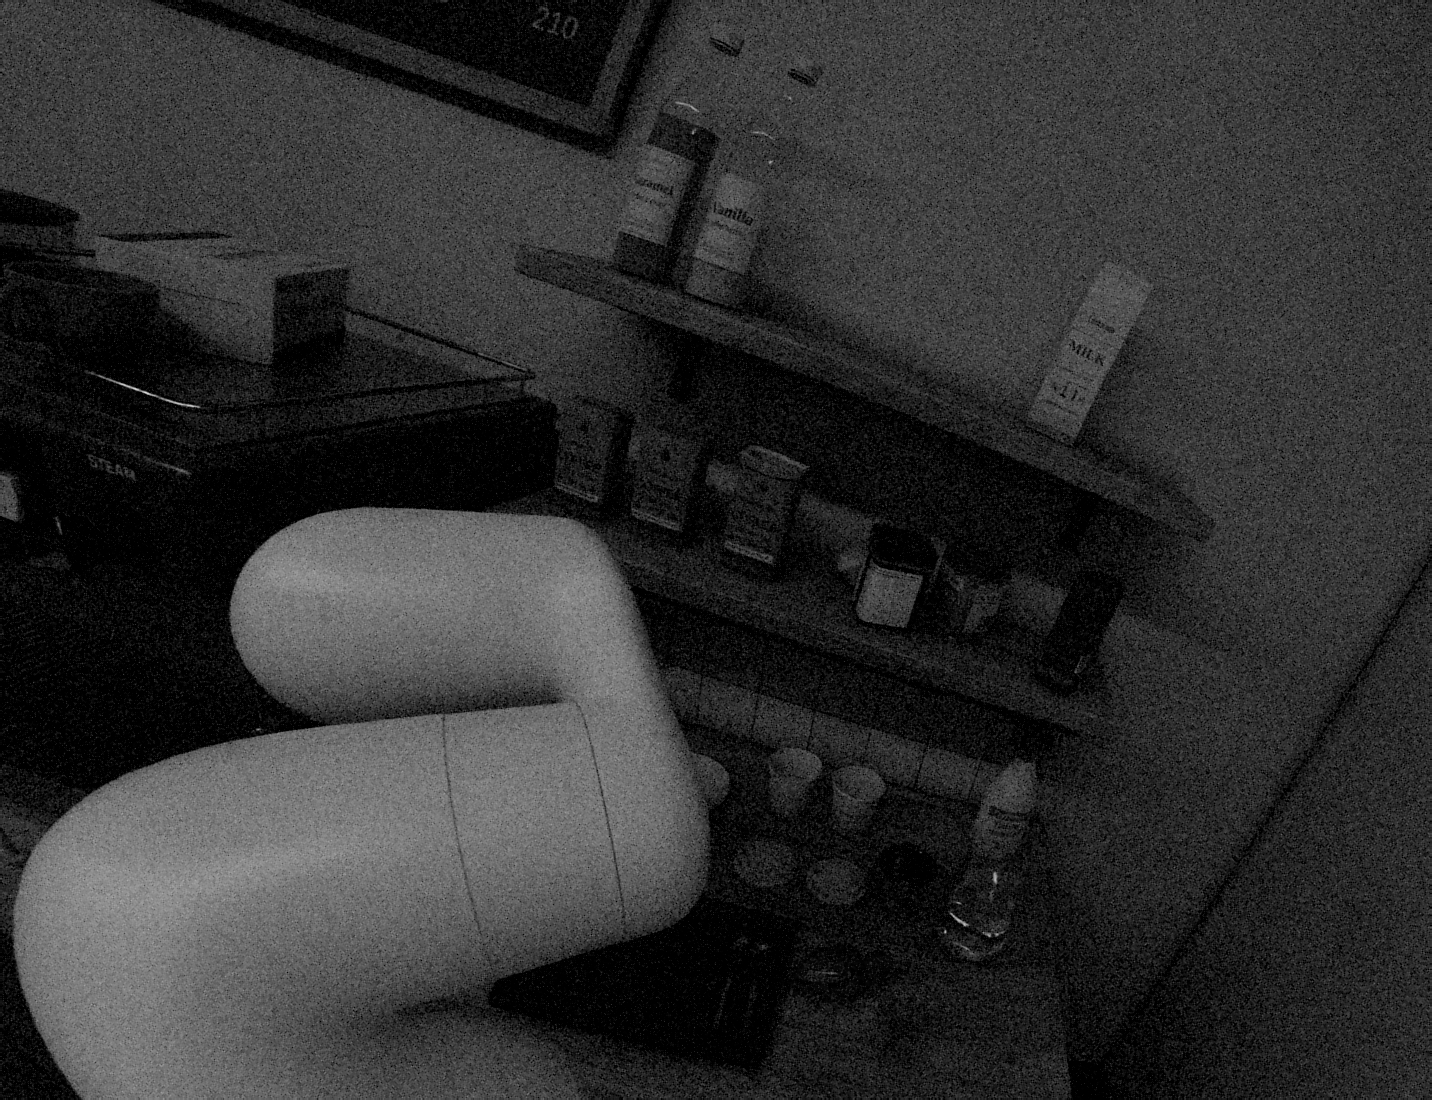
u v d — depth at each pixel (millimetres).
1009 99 577
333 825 70
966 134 585
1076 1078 1626
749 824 754
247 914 52
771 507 617
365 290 357
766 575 653
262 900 55
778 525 632
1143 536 948
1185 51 599
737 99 463
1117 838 1231
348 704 104
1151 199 699
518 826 110
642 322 552
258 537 195
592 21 336
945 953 780
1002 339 739
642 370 580
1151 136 652
